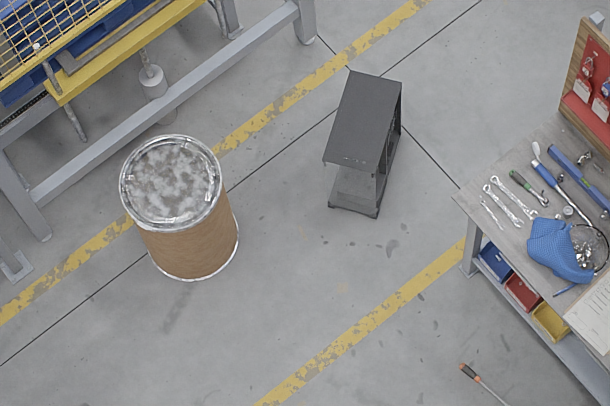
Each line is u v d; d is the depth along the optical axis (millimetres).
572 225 5076
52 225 6140
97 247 6086
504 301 5869
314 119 6241
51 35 5304
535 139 5212
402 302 5899
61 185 5813
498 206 5124
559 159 5129
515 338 5806
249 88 6320
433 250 5975
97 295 6005
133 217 5419
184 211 5415
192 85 5922
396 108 5896
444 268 5941
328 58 6349
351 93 5688
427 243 5988
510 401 5709
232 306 5945
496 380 5746
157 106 5896
